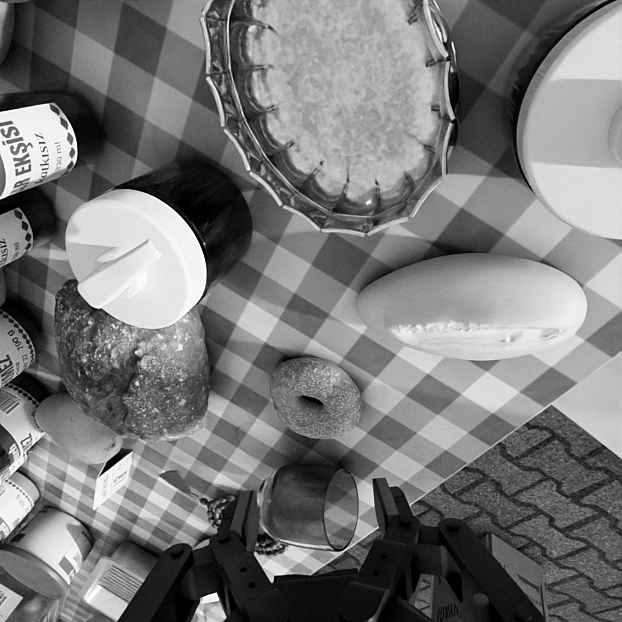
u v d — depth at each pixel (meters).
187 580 0.173
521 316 0.259
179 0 0.267
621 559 1.445
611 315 0.290
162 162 0.331
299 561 0.588
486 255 0.275
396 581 0.146
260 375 0.420
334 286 0.343
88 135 0.317
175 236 0.251
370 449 0.429
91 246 0.268
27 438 0.515
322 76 0.255
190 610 0.170
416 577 0.175
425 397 0.374
